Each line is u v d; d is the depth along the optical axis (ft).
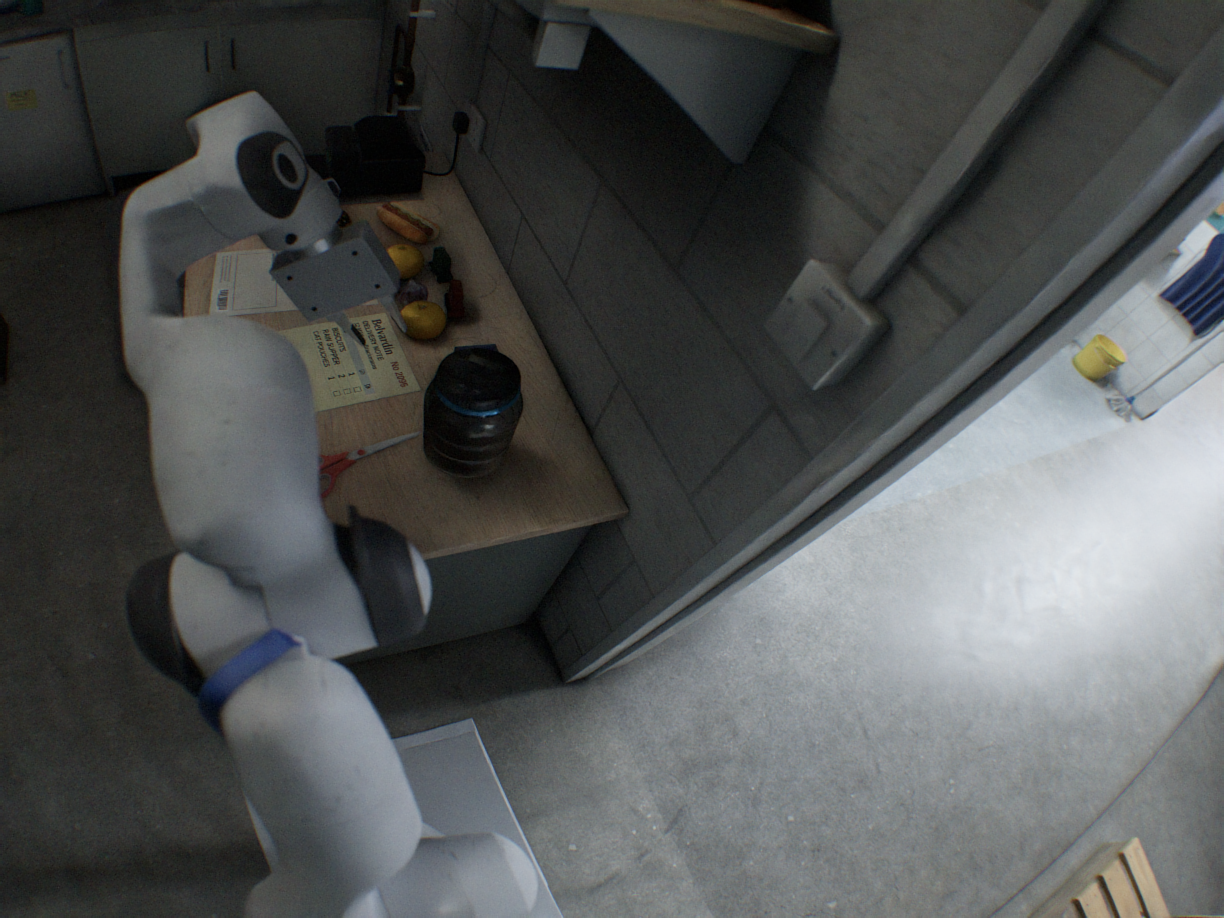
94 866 2.998
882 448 1.757
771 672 5.337
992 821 4.815
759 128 1.727
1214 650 6.998
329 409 3.054
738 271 2.030
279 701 1.078
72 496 4.592
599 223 2.788
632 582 3.308
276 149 1.482
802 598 5.883
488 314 3.727
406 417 3.144
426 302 3.352
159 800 3.472
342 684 1.182
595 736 4.652
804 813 4.589
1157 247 1.138
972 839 4.668
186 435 1.078
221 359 1.148
